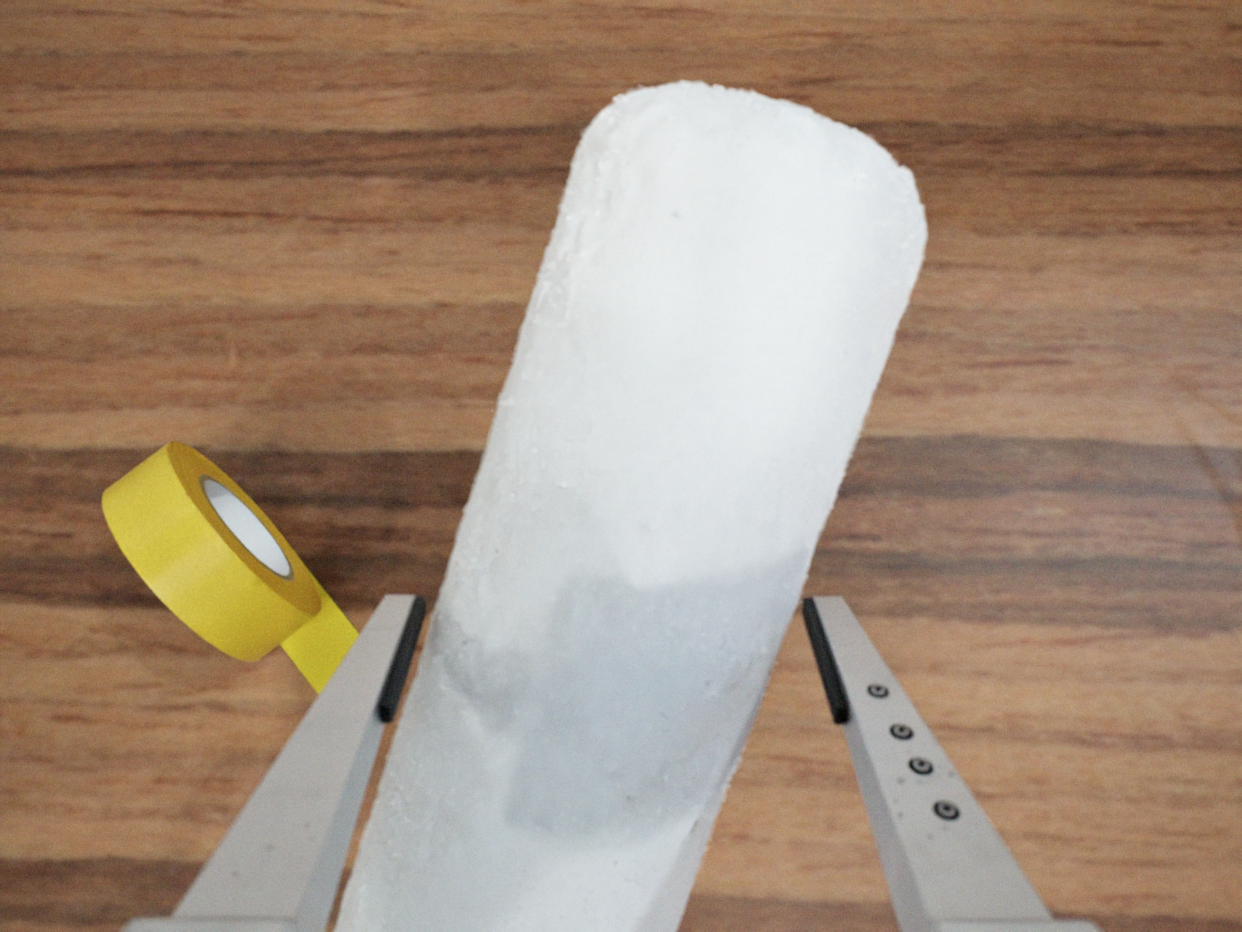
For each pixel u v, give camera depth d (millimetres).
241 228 368
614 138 162
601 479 158
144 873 311
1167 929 295
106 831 315
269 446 345
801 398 159
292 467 343
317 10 391
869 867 303
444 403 347
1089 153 361
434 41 385
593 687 161
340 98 380
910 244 164
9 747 323
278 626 286
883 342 170
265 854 126
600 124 168
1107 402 337
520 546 166
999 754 310
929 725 313
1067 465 332
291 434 346
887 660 318
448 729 173
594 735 163
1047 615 320
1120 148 361
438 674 178
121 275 365
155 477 274
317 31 389
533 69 380
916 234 166
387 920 178
